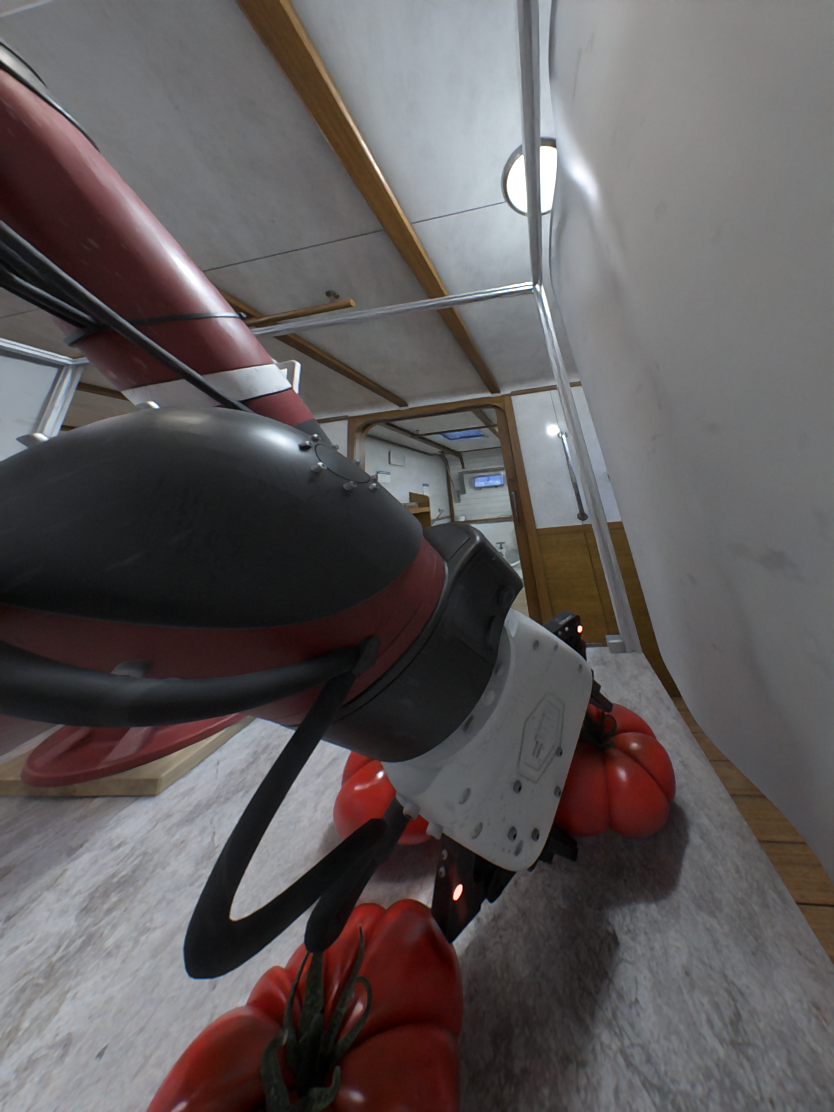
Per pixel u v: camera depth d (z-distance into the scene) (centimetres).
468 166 61.1
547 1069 10.9
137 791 23.9
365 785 18.4
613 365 31.8
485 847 11.9
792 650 11.5
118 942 15.4
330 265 82.0
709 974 12.6
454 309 102.7
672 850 16.9
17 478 6.3
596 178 22.5
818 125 8.4
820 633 10.4
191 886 17.5
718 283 12.8
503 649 14.6
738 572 14.1
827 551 10.0
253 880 17.5
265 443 9.0
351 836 9.9
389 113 51.7
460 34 43.8
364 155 55.5
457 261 85.0
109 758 25.4
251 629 7.6
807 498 10.4
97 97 46.5
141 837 20.6
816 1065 10.5
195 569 6.8
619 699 29.4
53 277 14.5
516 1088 10.6
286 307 96.6
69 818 22.6
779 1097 10.0
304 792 22.8
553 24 26.0
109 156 53.8
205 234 69.9
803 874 67.2
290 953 14.4
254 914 7.6
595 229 27.9
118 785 24.2
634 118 16.9
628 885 15.7
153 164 55.6
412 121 53.1
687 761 22.2
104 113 48.3
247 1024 9.8
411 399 190.1
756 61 9.7
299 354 125.1
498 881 13.6
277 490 8.3
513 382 178.9
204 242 71.8
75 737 27.3
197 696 5.6
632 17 15.7
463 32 43.6
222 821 21.2
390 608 9.7
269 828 20.4
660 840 17.5
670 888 15.4
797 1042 10.9
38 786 24.1
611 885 15.7
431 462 378.3
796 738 12.5
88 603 6.0
